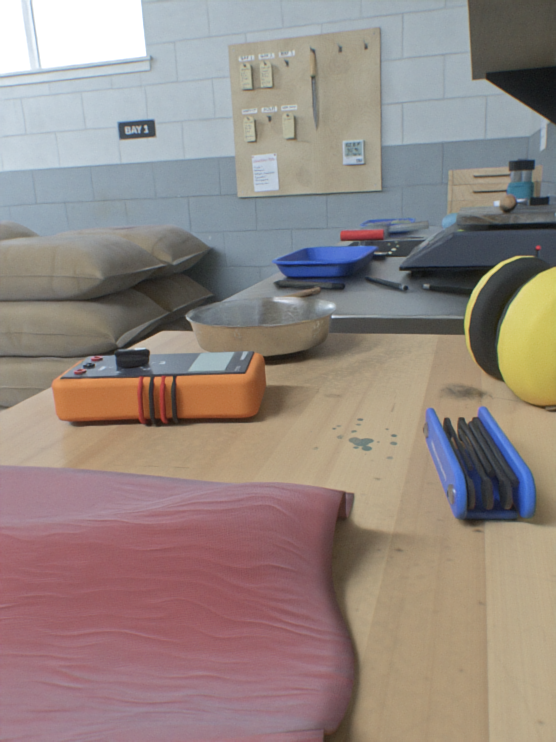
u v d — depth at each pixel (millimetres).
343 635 237
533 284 442
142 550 257
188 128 3653
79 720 199
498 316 557
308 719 196
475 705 208
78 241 2793
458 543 300
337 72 3338
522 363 438
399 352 631
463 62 3186
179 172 3739
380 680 220
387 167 3419
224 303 712
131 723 190
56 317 2782
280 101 3456
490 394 498
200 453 417
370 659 230
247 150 3577
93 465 407
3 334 2869
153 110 3680
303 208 3600
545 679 217
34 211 4069
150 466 401
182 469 394
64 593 255
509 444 335
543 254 1016
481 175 1828
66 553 262
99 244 2858
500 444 343
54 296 2783
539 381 437
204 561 252
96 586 254
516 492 315
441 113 3276
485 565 282
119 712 203
